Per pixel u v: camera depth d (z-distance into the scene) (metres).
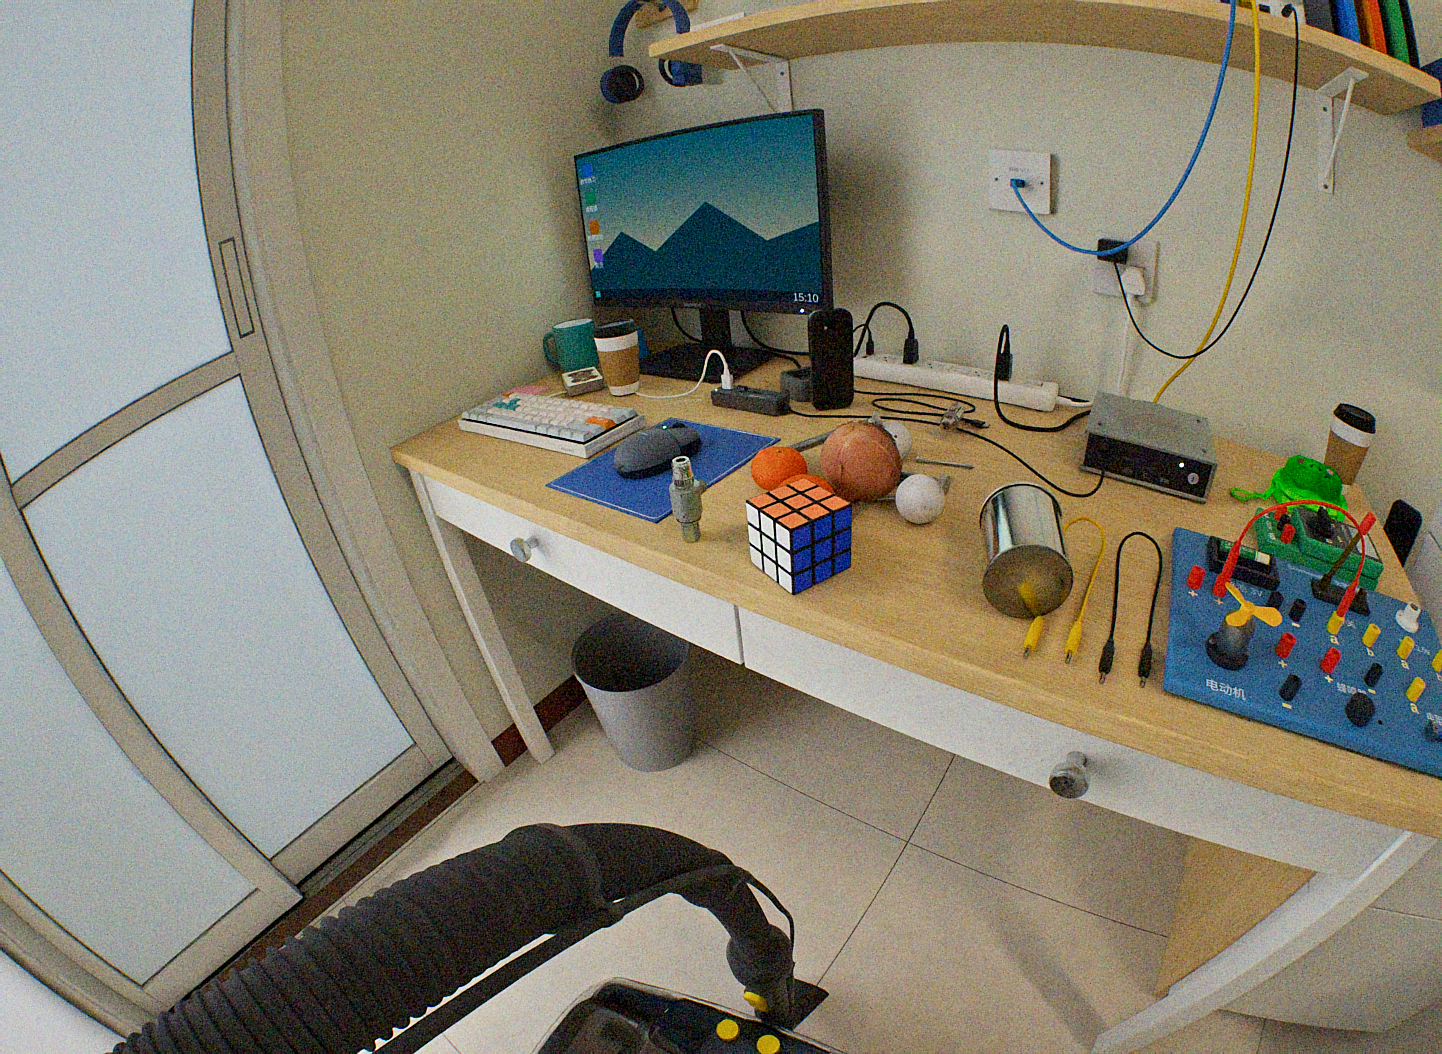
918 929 0.827
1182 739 0.284
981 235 0.732
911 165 0.732
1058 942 0.755
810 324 0.681
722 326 0.951
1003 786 1.049
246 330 0.636
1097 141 0.565
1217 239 0.534
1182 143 0.497
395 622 0.887
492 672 1.045
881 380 0.842
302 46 0.449
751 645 0.518
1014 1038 0.630
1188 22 0.317
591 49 0.841
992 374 0.759
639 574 0.568
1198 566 0.369
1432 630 0.269
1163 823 0.340
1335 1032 0.386
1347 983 0.344
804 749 1.186
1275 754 0.253
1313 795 0.233
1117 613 0.383
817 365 0.709
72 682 0.440
